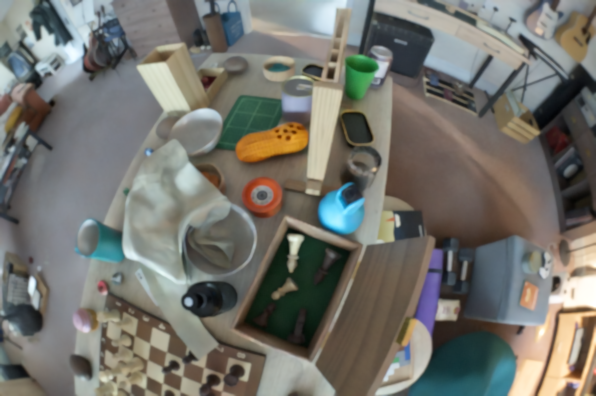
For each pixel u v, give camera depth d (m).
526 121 1.388
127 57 1.886
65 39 1.562
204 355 0.307
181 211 0.381
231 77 0.570
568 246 1.062
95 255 0.304
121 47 2.095
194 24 1.712
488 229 1.168
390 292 0.226
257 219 0.422
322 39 1.847
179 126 0.448
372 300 0.249
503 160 1.368
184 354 0.316
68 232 1.146
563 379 0.432
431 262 1.016
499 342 0.685
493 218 1.194
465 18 0.876
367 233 0.412
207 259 0.369
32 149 1.212
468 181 1.290
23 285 0.832
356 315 0.261
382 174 0.456
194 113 0.451
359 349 0.214
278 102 0.523
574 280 0.849
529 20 0.669
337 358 0.239
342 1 2.363
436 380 0.666
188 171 0.377
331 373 0.228
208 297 0.279
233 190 0.443
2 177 0.860
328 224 0.353
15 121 1.146
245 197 0.391
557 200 1.219
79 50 2.013
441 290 1.050
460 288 0.972
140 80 1.701
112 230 0.355
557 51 0.747
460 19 0.844
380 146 0.481
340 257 0.389
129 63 1.872
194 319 0.346
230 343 0.340
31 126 1.453
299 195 0.439
